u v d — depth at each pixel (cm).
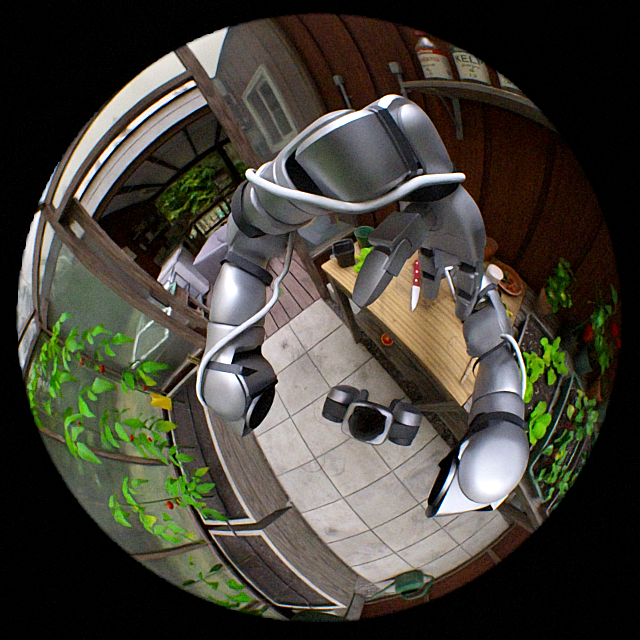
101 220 79.5
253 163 59.9
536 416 12.3
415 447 80.2
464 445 8.0
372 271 11.5
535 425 11.7
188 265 216.2
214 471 74.2
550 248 16.6
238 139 46.5
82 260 25.0
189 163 258.8
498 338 13.6
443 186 7.1
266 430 117.4
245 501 57.5
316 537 56.8
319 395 120.3
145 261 187.7
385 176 6.0
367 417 36.0
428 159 6.0
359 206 7.5
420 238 10.5
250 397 14.5
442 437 76.5
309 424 111.2
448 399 36.7
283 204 9.8
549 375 14.9
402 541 38.4
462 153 27.1
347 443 96.7
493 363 12.1
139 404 336.2
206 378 14.7
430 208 9.8
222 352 15.1
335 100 40.1
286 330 159.0
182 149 147.9
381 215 95.6
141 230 169.9
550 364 16.0
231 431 100.9
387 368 114.0
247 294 16.0
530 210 18.0
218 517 43.1
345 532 56.5
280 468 98.0
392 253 10.5
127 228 150.1
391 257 10.5
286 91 44.5
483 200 34.7
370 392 109.9
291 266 204.1
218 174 304.2
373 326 101.7
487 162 21.8
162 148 91.0
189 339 104.8
